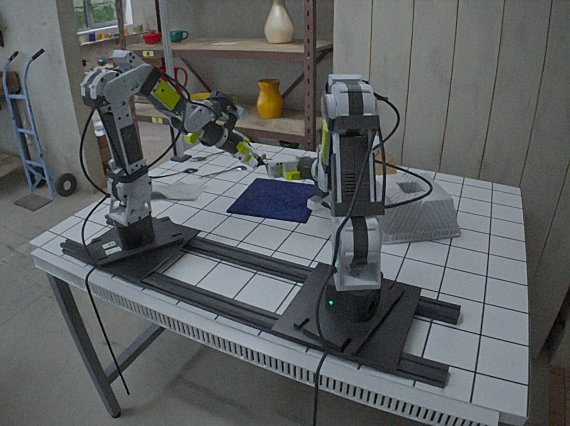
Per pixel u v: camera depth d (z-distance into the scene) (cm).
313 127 166.6
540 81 118.4
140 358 173.0
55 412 145.2
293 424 144.2
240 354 76.5
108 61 671.8
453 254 96.7
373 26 139.4
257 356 74.5
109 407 140.9
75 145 303.5
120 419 144.9
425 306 77.1
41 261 100.6
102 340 181.9
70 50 269.3
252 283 89.8
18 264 235.0
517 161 133.5
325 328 71.0
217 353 176.1
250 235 107.0
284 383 161.3
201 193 129.2
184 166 149.1
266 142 220.0
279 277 91.4
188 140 103.7
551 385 148.5
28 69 293.0
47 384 157.3
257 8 187.5
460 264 93.1
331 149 83.6
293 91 199.1
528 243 143.2
